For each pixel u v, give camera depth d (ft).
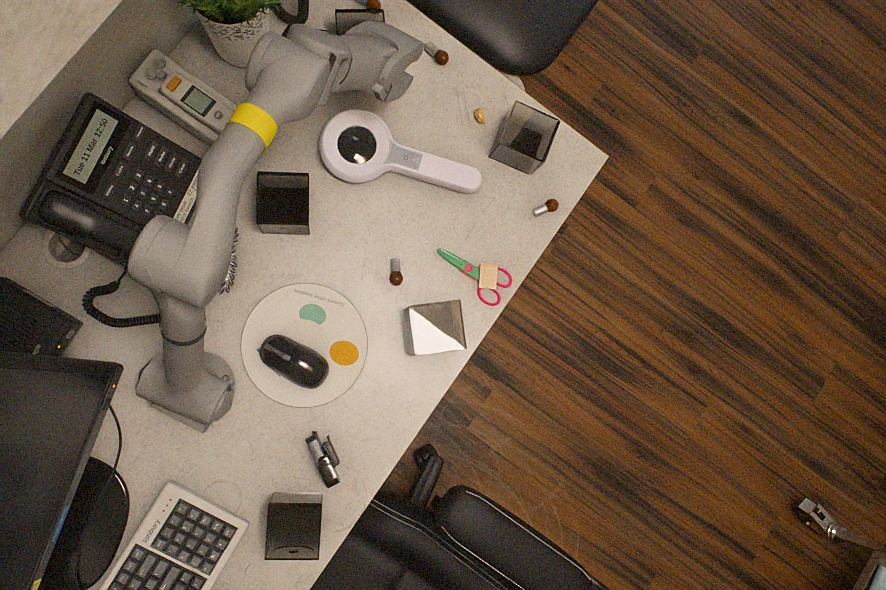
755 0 6.717
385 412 3.444
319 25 3.566
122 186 3.047
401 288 3.512
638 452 6.122
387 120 3.578
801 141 6.659
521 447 5.959
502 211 3.633
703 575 6.116
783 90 6.677
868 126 6.793
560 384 6.063
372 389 3.444
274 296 3.398
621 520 6.042
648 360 6.213
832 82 6.772
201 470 3.283
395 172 3.561
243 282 3.391
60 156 2.854
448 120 3.630
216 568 3.200
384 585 3.932
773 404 6.369
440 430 5.861
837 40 6.824
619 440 6.104
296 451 3.359
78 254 3.453
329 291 3.442
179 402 2.858
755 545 6.218
